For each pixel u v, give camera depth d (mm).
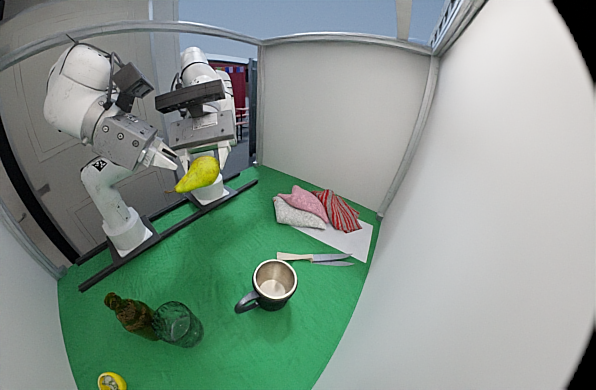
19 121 289
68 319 252
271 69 655
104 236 956
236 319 341
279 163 914
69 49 92
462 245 94
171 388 206
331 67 495
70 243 746
